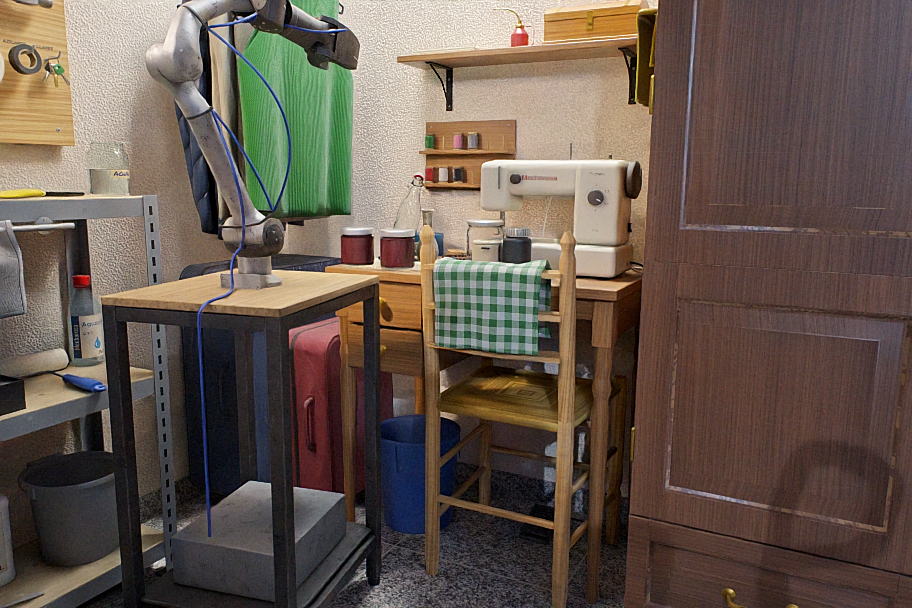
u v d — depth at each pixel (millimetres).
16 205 1326
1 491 1647
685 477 1346
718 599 1348
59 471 1697
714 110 1227
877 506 1206
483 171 1745
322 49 1499
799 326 1218
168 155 1981
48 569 1578
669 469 1361
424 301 1622
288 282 1477
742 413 1279
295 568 1292
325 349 1942
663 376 1333
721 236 1250
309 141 1986
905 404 1159
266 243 1381
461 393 1735
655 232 1301
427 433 1695
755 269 1233
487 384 1912
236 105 1833
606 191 1607
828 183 1164
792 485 1258
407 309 1727
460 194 2130
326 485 2005
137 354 1947
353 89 2152
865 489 1206
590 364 2021
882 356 1166
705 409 1308
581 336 2021
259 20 1376
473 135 2035
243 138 1856
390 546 1889
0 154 1579
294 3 1882
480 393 1742
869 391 1181
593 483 1589
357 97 2245
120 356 1299
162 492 1687
